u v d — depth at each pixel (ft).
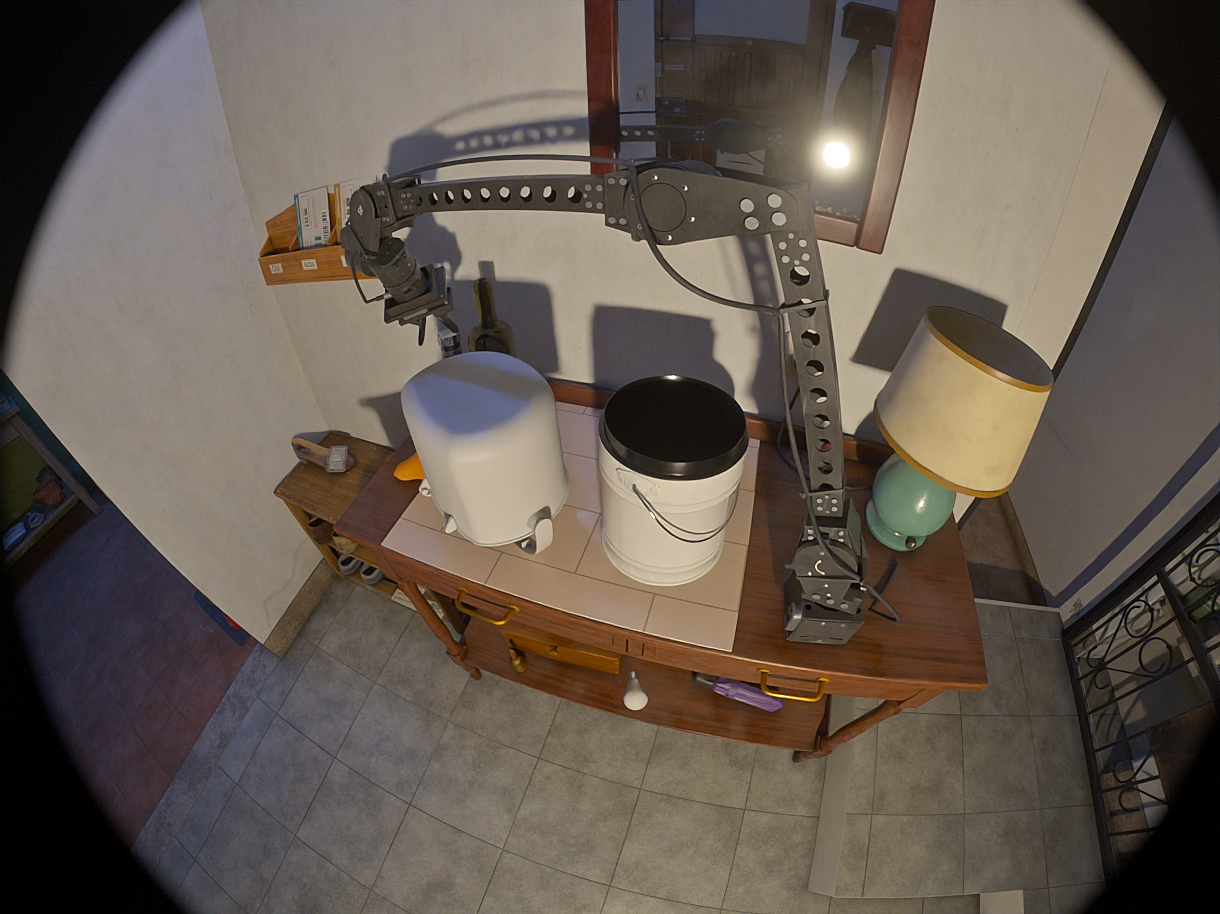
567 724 3.689
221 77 1.698
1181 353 2.311
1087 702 2.721
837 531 1.394
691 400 1.938
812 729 3.064
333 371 3.626
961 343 1.784
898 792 2.564
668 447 2.139
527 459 1.543
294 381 3.690
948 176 1.465
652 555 1.824
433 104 1.835
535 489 1.650
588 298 2.518
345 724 3.367
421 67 1.676
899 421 1.663
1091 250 1.331
